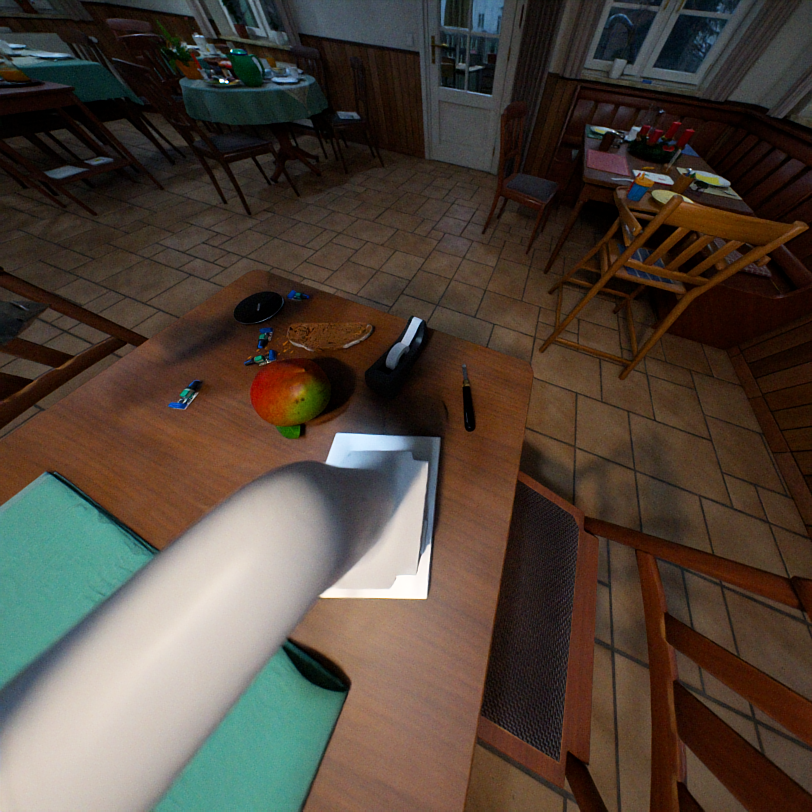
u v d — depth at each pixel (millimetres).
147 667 82
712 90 1833
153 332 1244
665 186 1204
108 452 344
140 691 80
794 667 725
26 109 1466
